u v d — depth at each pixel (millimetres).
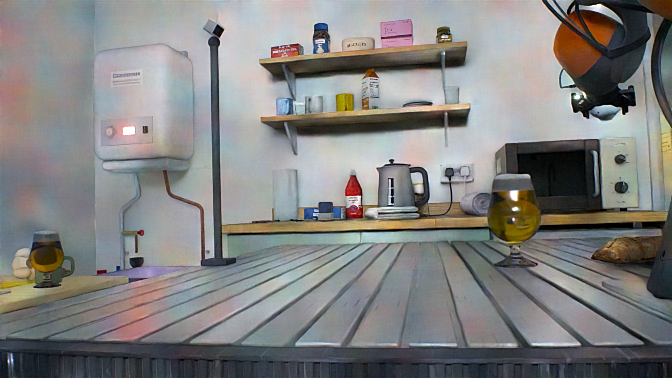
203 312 583
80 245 2558
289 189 2343
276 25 2536
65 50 2495
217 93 1164
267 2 2549
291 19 2523
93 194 2675
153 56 2295
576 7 978
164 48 2308
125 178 2658
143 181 2638
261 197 2520
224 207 2553
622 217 1655
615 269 823
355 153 2443
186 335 472
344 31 2473
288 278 866
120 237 2596
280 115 2361
